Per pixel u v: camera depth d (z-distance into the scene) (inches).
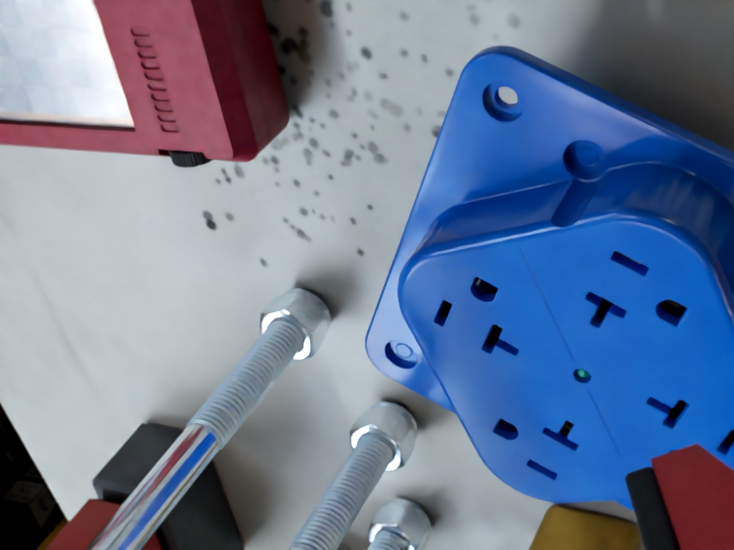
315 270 13.78
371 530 15.35
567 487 11.13
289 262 13.90
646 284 9.35
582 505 14.09
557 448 10.88
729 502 2.64
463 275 10.15
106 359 16.75
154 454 16.48
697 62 10.16
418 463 15.00
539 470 11.20
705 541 2.54
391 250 13.05
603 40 10.43
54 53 12.21
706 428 9.94
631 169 9.58
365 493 13.62
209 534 17.04
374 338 12.25
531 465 11.22
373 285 13.50
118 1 11.29
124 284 15.55
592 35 10.45
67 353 17.10
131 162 14.11
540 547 13.64
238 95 11.54
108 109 12.33
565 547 13.58
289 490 16.62
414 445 14.38
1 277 16.72
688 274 9.11
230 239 14.12
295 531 17.16
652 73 10.41
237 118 11.64
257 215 13.68
